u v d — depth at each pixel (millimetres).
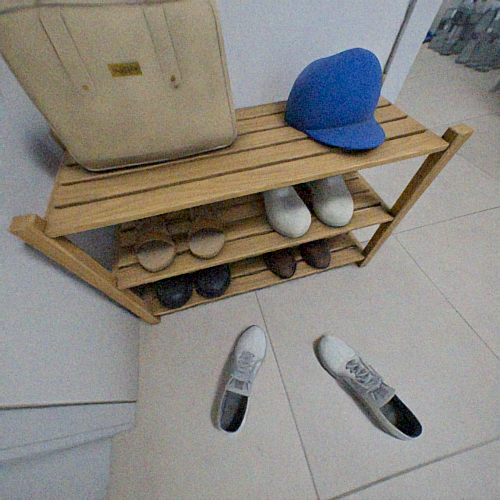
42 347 374
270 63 496
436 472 524
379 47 533
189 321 731
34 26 265
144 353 681
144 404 610
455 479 518
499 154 1134
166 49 300
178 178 402
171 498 514
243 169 415
